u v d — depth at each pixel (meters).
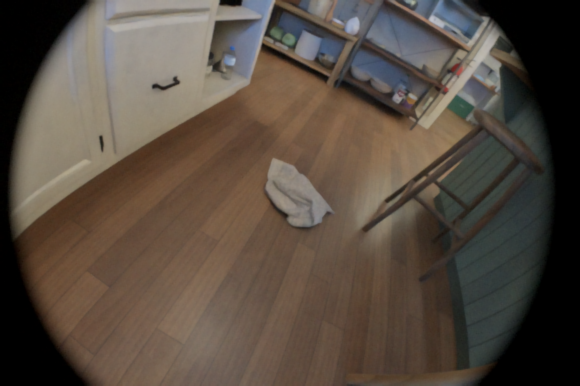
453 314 0.923
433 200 1.530
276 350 0.627
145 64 0.618
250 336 0.629
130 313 0.559
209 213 0.849
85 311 0.518
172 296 0.626
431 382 0.415
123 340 0.513
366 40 2.172
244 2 1.171
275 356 0.615
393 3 1.775
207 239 0.779
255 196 0.984
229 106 1.393
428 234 1.248
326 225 1.018
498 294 0.739
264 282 0.750
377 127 2.041
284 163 1.200
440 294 0.982
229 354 0.581
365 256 0.978
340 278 0.862
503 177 0.860
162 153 0.959
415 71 2.028
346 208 1.144
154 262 0.668
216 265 0.731
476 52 2.029
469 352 0.718
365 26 2.277
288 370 0.601
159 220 0.761
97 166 0.645
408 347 0.761
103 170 0.799
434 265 0.937
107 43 0.481
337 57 2.553
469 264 0.950
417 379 0.446
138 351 0.511
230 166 1.052
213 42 1.358
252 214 0.915
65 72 0.420
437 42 2.124
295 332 0.678
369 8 2.029
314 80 2.293
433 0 1.916
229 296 0.683
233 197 0.939
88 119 0.537
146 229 0.724
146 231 0.720
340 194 1.202
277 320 0.684
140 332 0.540
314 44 2.286
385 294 0.882
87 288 0.554
